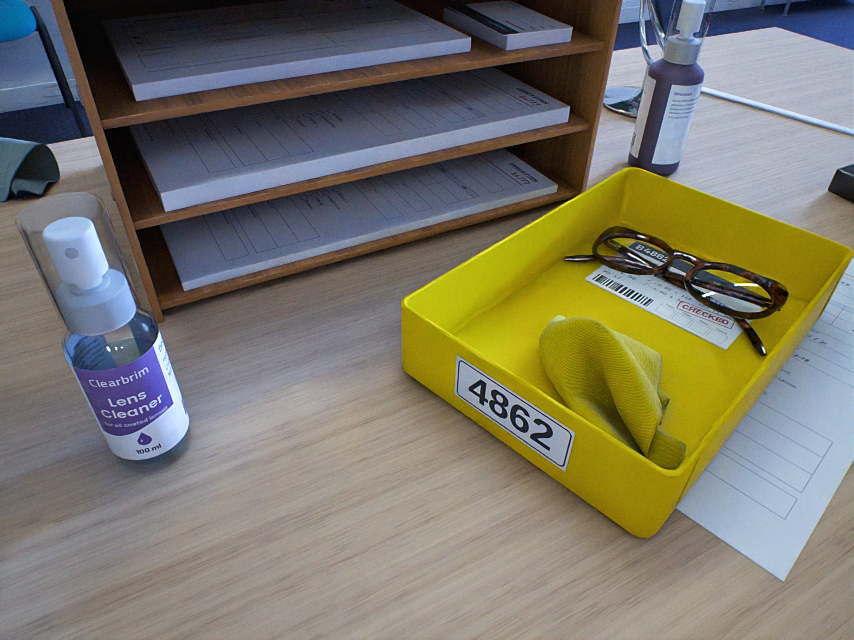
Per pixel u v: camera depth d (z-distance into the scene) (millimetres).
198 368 353
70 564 260
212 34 396
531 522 281
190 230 435
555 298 401
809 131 649
